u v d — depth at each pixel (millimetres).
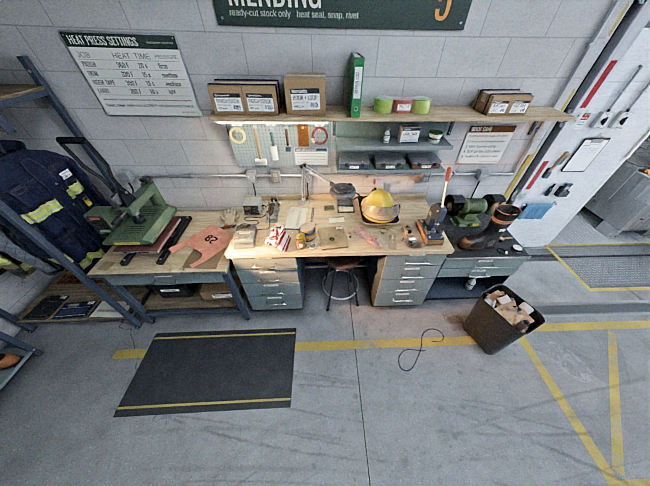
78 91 1545
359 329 2210
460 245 1960
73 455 1565
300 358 2015
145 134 1739
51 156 1608
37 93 1453
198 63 1470
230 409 1749
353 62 1317
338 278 2635
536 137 1859
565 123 1883
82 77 1496
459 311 2365
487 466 1555
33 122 1658
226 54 1445
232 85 1377
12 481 1480
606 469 1560
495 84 1620
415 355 2050
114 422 1689
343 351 2063
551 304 2444
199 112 1649
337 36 1410
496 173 2065
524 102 1497
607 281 2665
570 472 1545
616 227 3096
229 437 1636
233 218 2068
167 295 2177
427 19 1368
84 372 1917
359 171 1796
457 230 2156
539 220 2721
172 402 1772
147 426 1674
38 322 2215
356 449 1602
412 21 1371
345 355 2039
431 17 1363
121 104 1598
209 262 1750
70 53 1411
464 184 2152
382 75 1553
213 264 1736
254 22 1344
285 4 1300
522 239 2926
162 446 1599
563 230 3306
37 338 2109
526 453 1606
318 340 2129
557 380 1932
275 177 1965
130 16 1318
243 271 1822
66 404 1763
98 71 1473
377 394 1834
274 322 2247
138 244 1602
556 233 2882
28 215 1480
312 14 1331
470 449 1614
